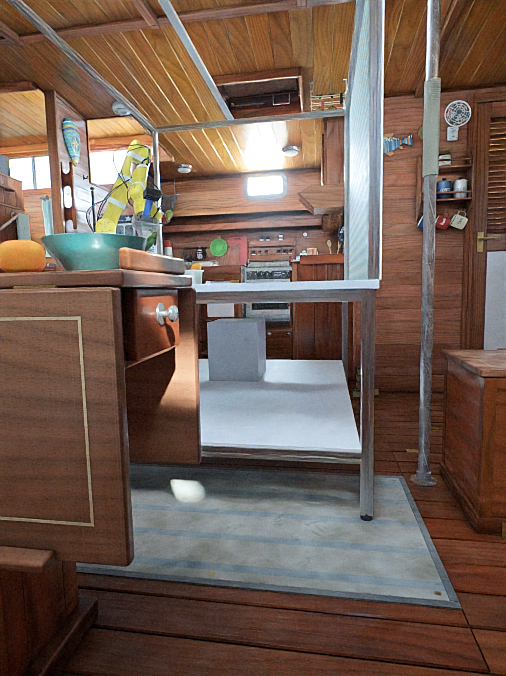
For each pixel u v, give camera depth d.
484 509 1.207
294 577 1.041
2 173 3.714
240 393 1.973
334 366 2.597
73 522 0.563
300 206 4.560
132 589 1.017
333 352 3.258
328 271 3.198
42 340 0.542
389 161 3.045
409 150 3.015
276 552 1.142
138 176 2.000
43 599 0.790
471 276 3.028
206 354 4.493
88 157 3.347
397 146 3.015
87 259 0.675
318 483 1.539
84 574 1.075
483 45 2.472
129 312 0.609
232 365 2.232
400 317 3.147
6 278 0.568
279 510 1.358
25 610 0.743
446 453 1.531
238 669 0.797
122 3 2.088
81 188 3.254
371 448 1.258
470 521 1.266
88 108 3.156
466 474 1.323
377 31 1.127
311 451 1.292
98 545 0.561
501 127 2.911
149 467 1.713
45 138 4.945
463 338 3.082
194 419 0.877
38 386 0.550
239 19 2.236
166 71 2.701
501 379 1.164
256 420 1.561
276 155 4.104
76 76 2.742
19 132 4.781
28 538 0.578
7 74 2.711
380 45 1.128
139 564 1.104
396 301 3.140
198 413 0.879
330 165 3.395
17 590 0.723
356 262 2.077
